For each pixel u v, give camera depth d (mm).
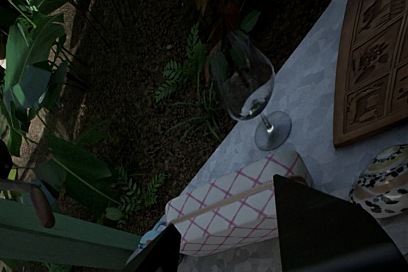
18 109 2347
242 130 617
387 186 420
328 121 518
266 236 502
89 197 2116
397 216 455
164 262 148
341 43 506
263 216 431
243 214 449
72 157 1876
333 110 515
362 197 445
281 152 425
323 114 523
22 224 599
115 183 2305
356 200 454
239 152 618
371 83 477
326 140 517
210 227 484
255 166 442
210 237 496
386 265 54
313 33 549
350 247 60
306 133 537
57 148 1850
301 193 93
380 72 474
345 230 65
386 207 431
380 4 491
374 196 431
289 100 561
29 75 1737
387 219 460
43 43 1703
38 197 477
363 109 479
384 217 453
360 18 499
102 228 820
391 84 464
